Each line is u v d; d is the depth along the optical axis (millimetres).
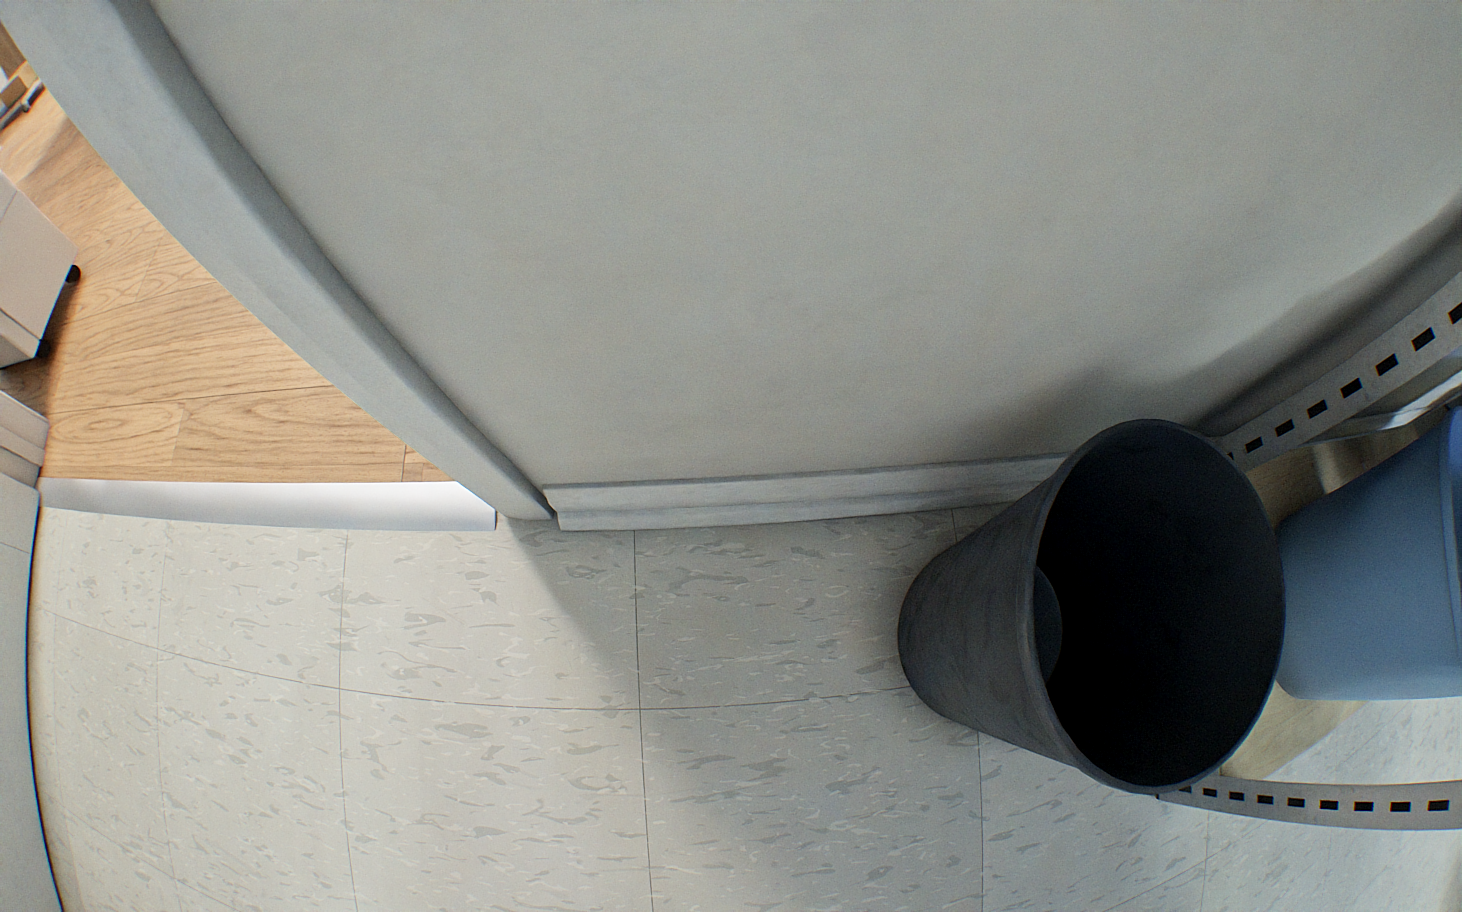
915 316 259
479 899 385
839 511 527
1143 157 158
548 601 502
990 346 289
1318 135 126
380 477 544
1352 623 262
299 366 594
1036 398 360
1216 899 340
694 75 139
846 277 229
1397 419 523
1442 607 165
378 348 232
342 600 493
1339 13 77
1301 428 297
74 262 696
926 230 202
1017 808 422
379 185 161
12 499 434
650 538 527
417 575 507
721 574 515
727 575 515
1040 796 425
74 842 302
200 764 403
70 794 335
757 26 125
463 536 524
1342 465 447
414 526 524
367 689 460
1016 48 126
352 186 159
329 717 445
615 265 215
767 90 144
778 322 260
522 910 384
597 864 408
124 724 402
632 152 163
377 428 565
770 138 161
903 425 391
